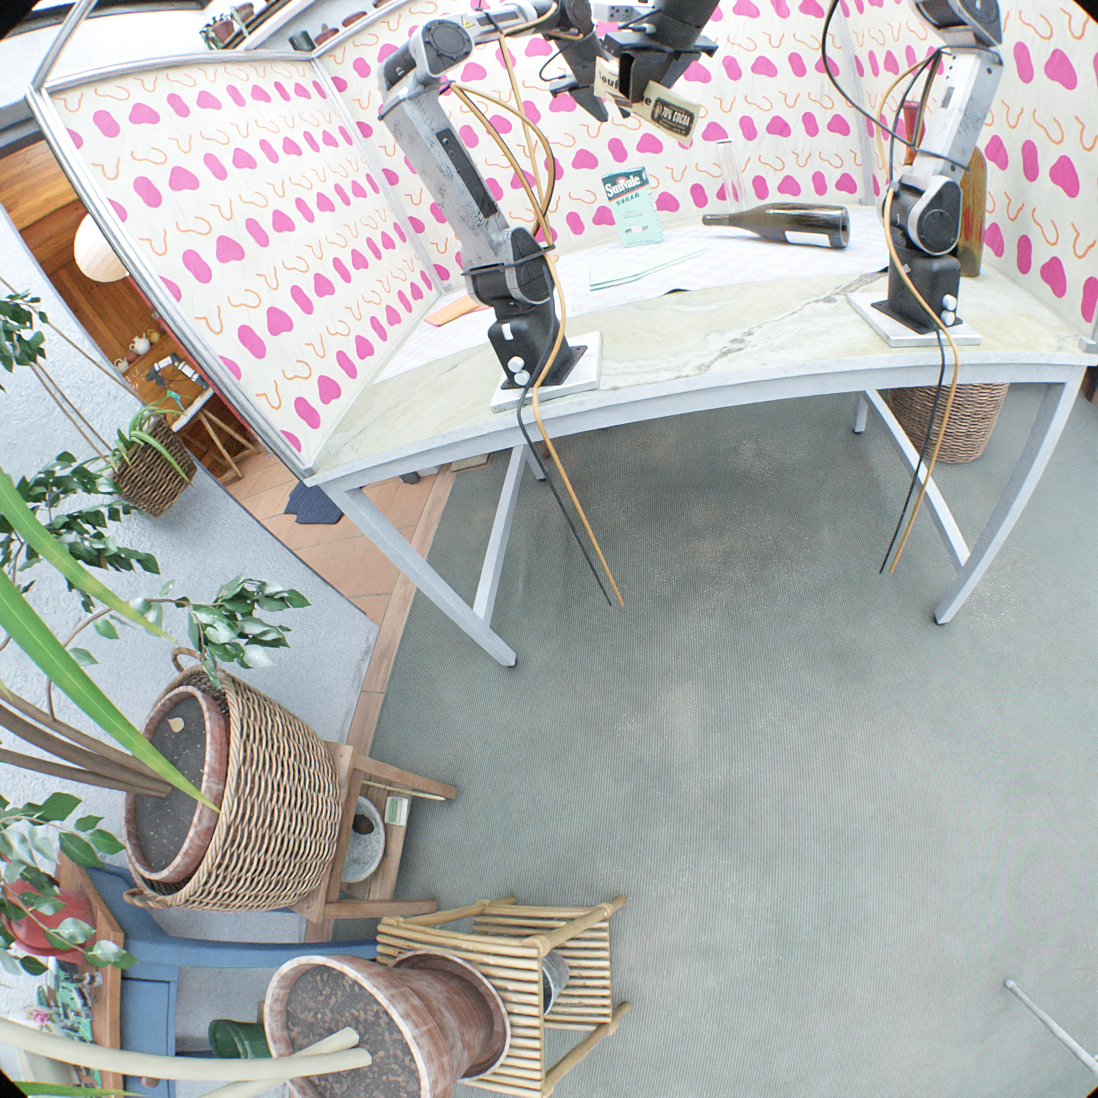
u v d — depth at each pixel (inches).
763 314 18.85
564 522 57.69
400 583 62.01
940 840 22.07
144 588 27.82
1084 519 28.55
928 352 13.62
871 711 31.25
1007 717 24.55
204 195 15.40
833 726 32.00
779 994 19.91
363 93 23.84
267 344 22.16
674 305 22.14
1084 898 10.60
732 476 52.64
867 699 32.00
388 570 64.75
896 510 41.21
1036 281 12.27
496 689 46.22
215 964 14.14
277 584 27.39
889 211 11.10
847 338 15.72
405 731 46.55
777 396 17.71
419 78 9.12
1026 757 21.63
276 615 42.11
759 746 33.65
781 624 39.50
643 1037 20.78
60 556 7.14
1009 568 31.46
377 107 25.33
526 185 13.25
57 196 33.91
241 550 38.63
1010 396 42.34
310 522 82.44
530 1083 10.57
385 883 30.63
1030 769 20.84
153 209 12.49
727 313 19.88
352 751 28.63
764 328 18.01
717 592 44.15
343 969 10.14
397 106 9.81
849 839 25.84
